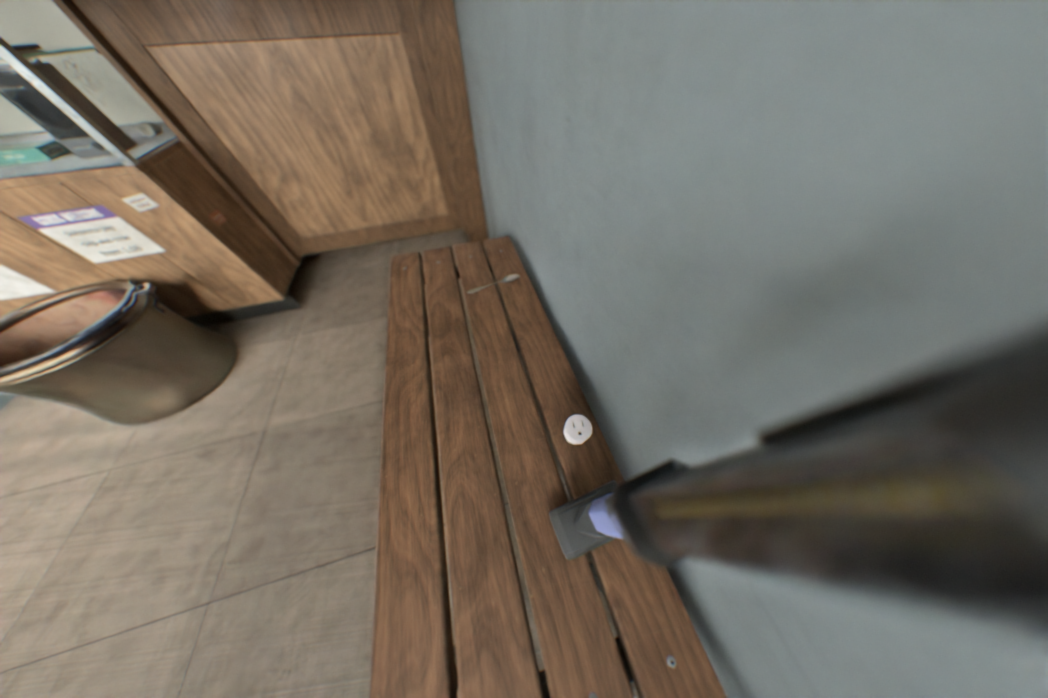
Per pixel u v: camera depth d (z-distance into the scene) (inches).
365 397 35.28
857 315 4.16
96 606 23.24
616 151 8.82
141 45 26.65
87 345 25.89
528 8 12.44
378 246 57.94
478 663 9.21
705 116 5.70
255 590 23.65
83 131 26.22
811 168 4.26
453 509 12.06
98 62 31.97
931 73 3.07
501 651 9.37
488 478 12.82
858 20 3.47
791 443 2.80
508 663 9.19
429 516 11.90
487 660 9.25
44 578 24.50
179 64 28.28
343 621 22.31
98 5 24.43
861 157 3.73
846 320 4.30
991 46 2.72
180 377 33.01
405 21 30.00
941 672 4.23
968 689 3.98
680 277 7.46
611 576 10.53
